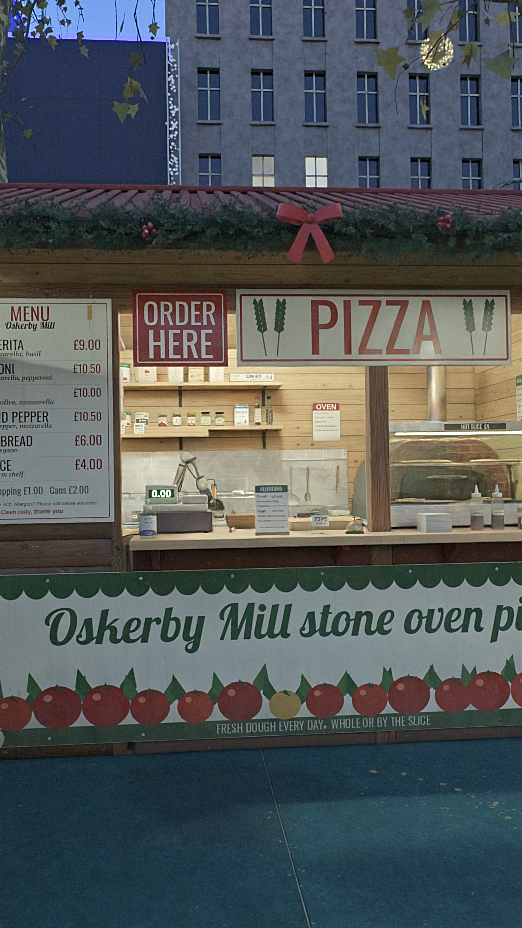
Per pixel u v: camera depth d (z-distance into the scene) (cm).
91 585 356.5
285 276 369.2
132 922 222.3
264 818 288.5
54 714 354.0
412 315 371.3
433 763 340.6
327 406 626.4
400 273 373.7
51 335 356.9
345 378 628.4
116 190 452.3
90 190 461.4
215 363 363.8
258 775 330.2
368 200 413.2
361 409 629.0
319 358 367.2
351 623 365.8
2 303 355.4
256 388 619.8
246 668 361.4
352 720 364.9
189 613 359.8
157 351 361.8
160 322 362.2
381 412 369.6
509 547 373.4
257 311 365.3
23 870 253.0
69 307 357.8
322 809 295.5
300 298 367.1
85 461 357.0
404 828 278.5
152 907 229.9
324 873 247.9
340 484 622.2
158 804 302.5
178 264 365.2
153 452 614.3
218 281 366.6
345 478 626.2
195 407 618.2
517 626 372.2
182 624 359.4
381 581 367.3
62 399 356.7
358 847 264.9
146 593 358.4
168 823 285.7
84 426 357.3
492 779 321.8
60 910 229.1
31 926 221.1
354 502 613.0
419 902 230.2
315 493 624.0
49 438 355.9
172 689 358.5
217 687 360.2
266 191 469.2
